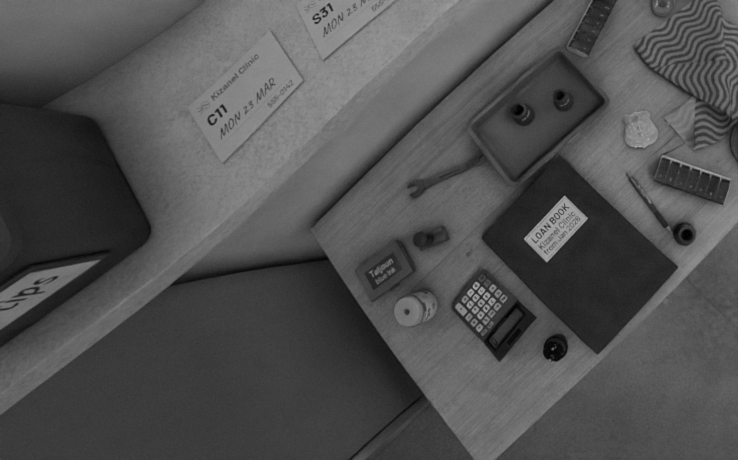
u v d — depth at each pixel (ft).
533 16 3.170
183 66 1.181
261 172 1.079
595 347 2.372
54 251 0.860
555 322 2.481
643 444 4.628
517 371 2.388
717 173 2.746
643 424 4.702
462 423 2.288
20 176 0.900
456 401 2.327
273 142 1.105
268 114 1.124
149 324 1.798
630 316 2.426
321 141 1.156
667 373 4.891
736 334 5.020
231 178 1.074
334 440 2.054
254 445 1.775
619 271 2.506
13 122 0.970
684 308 5.132
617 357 4.957
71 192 0.945
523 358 2.413
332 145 2.342
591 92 2.892
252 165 1.085
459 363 2.397
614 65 2.967
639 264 2.518
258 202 1.100
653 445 4.623
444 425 4.683
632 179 2.703
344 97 1.145
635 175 2.749
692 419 4.712
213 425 1.718
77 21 1.069
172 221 1.038
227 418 1.769
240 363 1.964
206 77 1.168
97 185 0.997
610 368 4.916
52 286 0.898
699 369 4.899
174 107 1.140
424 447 4.604
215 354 1.907
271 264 2.634
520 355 2.418
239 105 1.133
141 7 1.141
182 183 1.070
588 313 2.433
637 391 4.827
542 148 2.788
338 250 2.595
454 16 1.269
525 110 2.698
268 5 1.241
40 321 0.972
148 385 1.658
